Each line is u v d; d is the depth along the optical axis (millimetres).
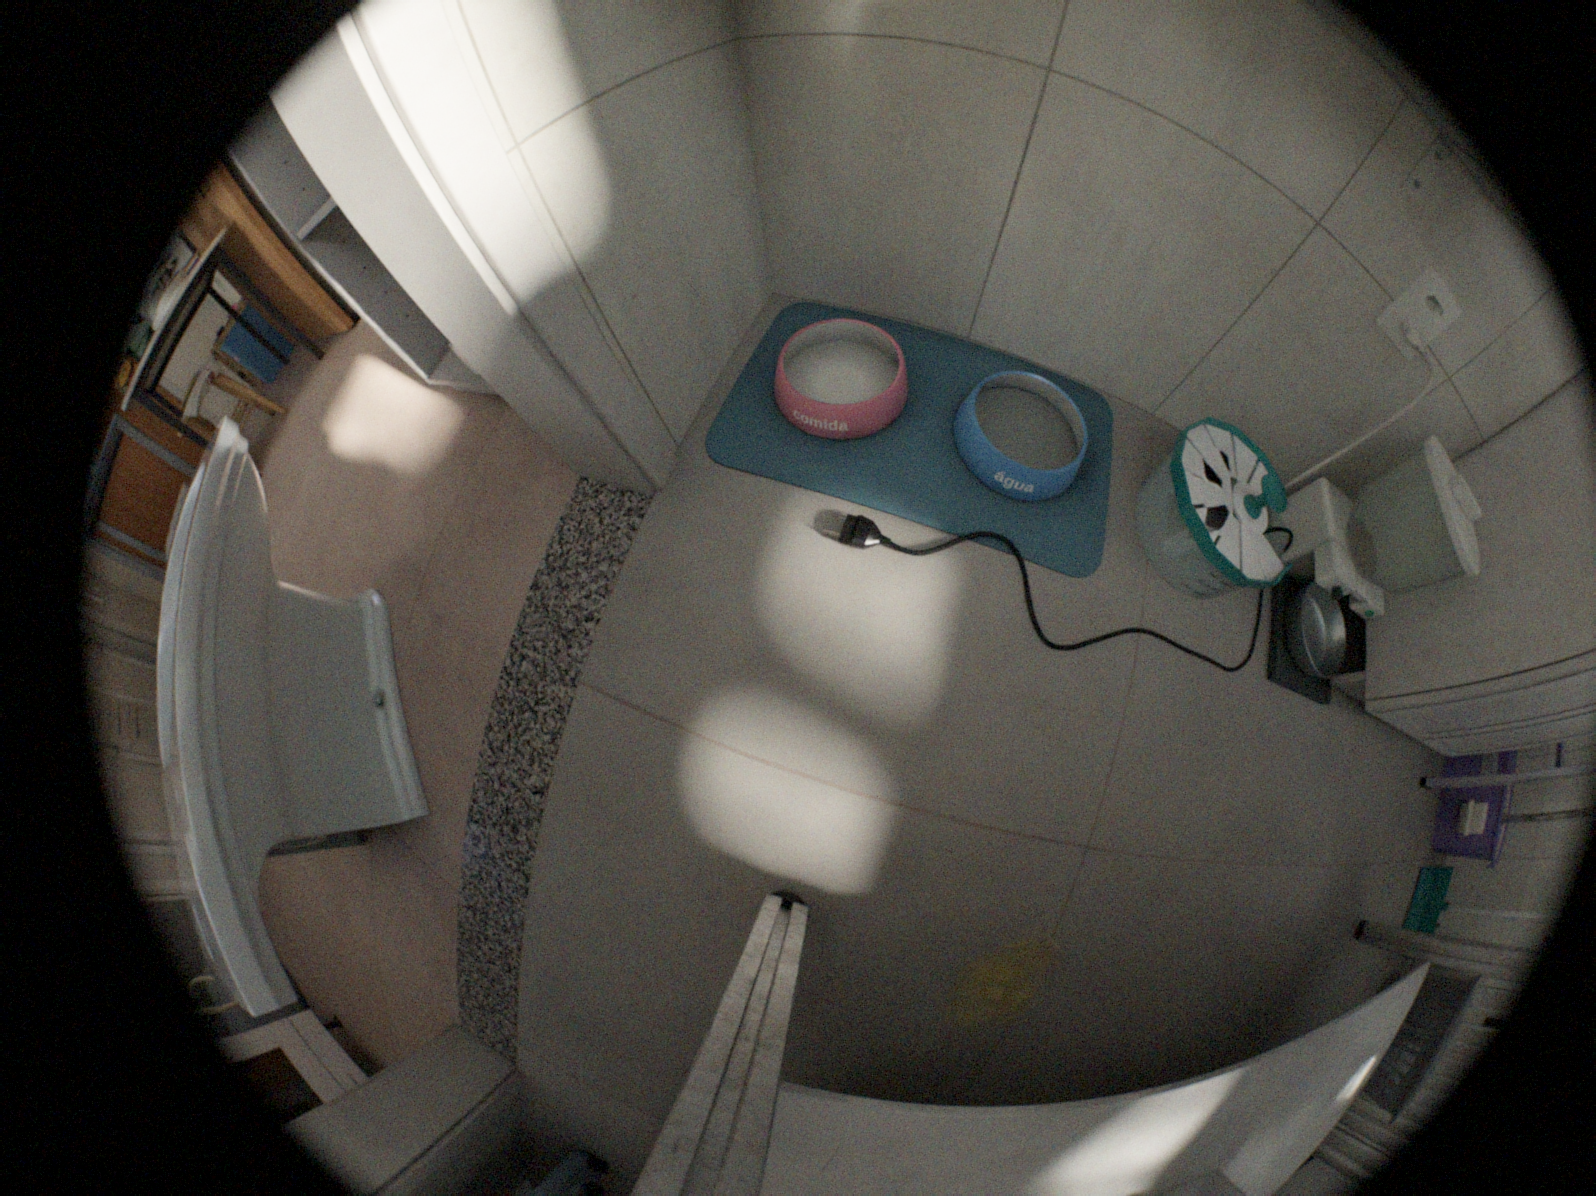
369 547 476
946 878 409
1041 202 322
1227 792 426
